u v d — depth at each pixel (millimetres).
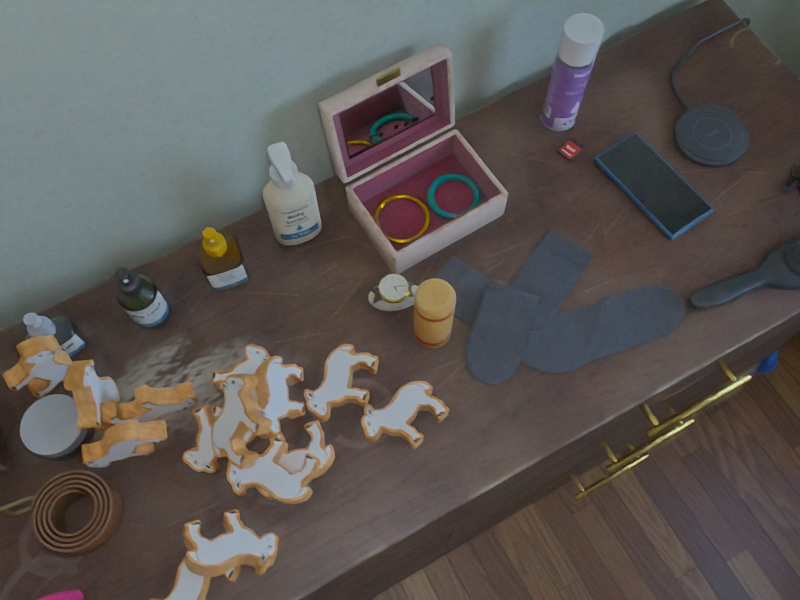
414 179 1033
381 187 1015
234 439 840
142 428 845
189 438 902
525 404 914
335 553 848
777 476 1732
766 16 1362
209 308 968
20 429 867
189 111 840
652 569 1655
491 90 1109
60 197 851
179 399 885
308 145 998
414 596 1637
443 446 895
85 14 680
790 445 1760
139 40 731
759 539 1678
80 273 982
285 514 866
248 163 966
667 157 1052
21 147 767
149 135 840
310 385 926
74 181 842
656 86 1100
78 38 697
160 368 937
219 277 936
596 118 1079
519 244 1001
